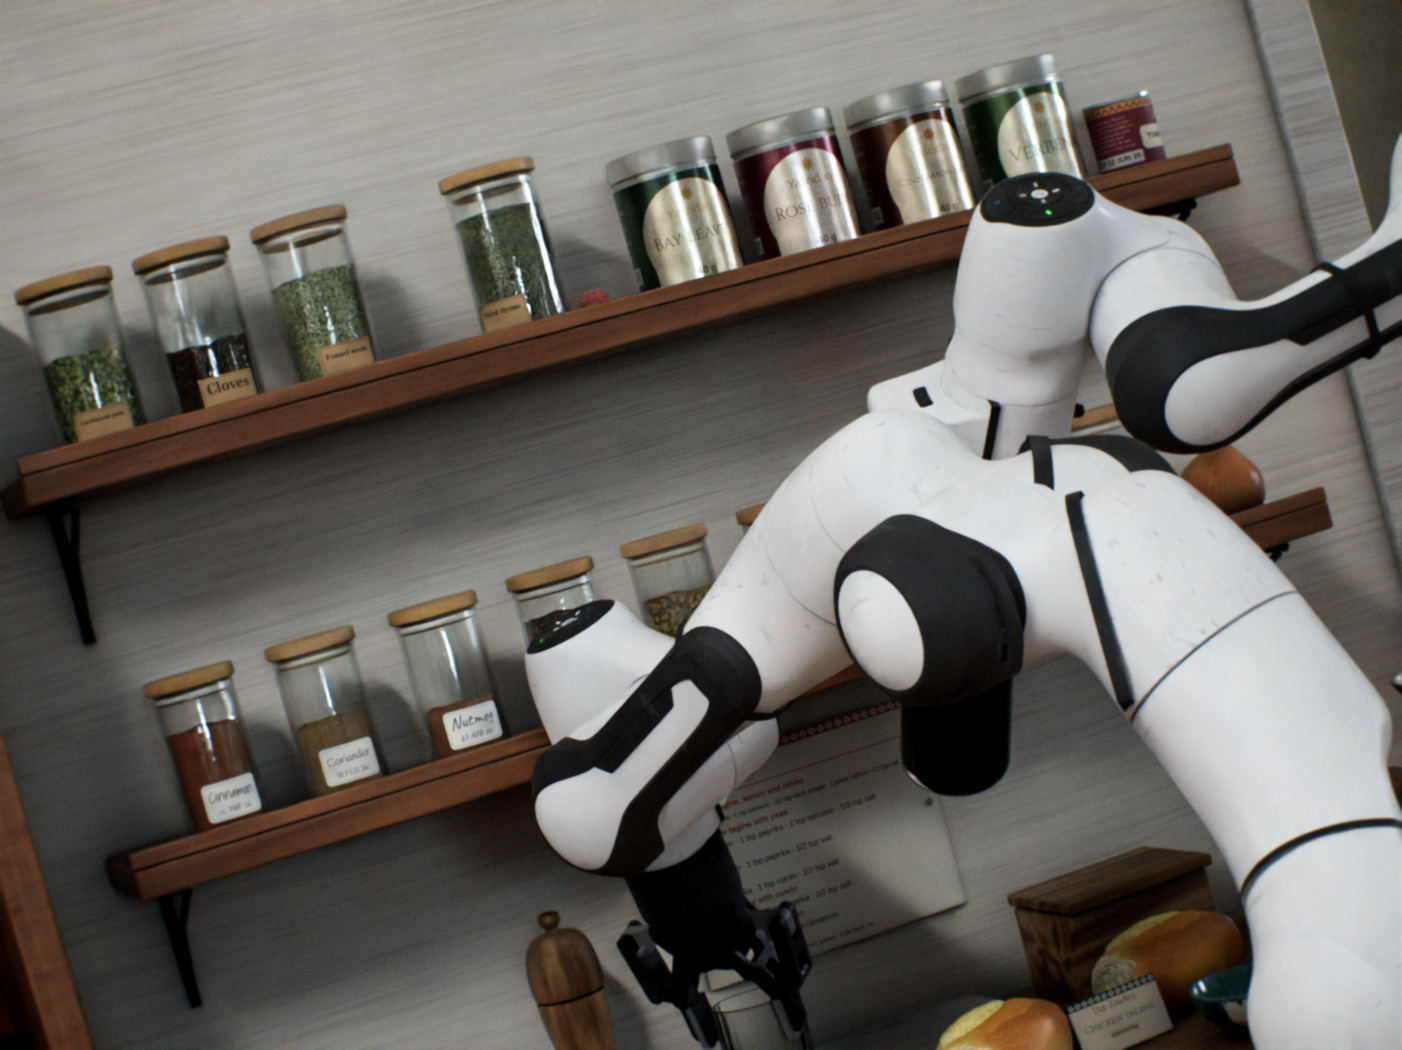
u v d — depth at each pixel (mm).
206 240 2067
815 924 2307
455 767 2056
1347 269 1772
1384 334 1788
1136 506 1491
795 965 2043
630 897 2265
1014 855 2370
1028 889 2313
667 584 2287
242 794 2052
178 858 1993
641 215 2181
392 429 2222
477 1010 2221
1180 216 2310
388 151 2232
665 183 2172
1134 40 2442
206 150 2186
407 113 2238
